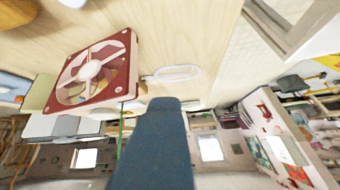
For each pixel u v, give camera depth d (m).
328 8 0.158
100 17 0.126
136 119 2.514
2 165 3.955
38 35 0.140
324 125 3.302
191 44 0.177
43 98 0.199
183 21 0.139
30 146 2.521
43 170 4.385
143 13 0.126
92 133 0.719
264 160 2.556
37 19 0.123
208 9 0.128
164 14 0.129
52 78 0.220
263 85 2.083
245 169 3.195
